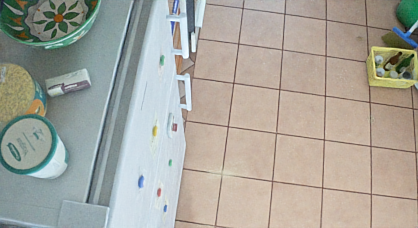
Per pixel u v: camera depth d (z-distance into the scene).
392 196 2.445
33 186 0.778
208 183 2.468
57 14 0.933
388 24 2.960
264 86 2.735
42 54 0.898
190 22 2.457
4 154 0.673
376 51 2.715
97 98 0.856
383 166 2.520
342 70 2.794
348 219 2.387
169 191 1.814
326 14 2.985
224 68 2.786
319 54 2.842
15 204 0.763
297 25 2.937
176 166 2.026
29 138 0.685
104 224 0.741
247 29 2.916
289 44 2.871
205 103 2.679
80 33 0.843
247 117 2.644
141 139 0.975
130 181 0.897
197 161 2.523
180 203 2.418
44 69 0.883
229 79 2.752
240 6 2.998
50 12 0.935
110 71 0.882
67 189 0.778
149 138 1.093
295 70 2.787
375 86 2.747
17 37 0.851
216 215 2.394
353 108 2.678
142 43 0.916
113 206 0.773
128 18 0.943
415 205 2.420
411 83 2.630
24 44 0.824
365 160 2.535
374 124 2.634
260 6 3.000
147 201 1.184
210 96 2.700
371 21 2.966
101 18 0.938
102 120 0.837
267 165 2.518
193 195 2.438
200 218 2.384
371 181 2.483
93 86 0.867
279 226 2.370
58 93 0.844
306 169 2.509
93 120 0.836
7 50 0.902
